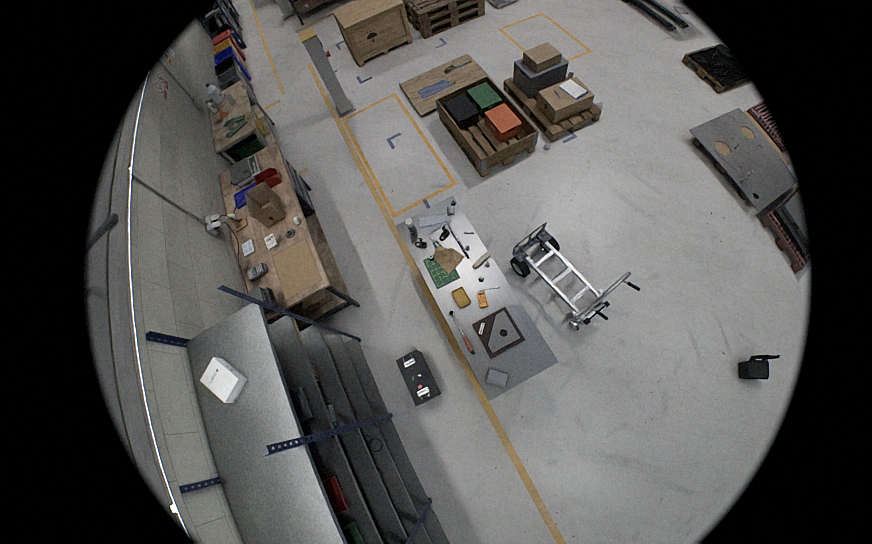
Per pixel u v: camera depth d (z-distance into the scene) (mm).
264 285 2871
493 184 3917
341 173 4274
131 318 1060
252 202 2997
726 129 3605
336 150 4422
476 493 2884
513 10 5011
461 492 2902
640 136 3890
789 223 3047
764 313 3013
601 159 3847
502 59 4616
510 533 2731
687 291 3214
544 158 3948
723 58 4044
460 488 2915
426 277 2672
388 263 3755
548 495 2798
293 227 3032
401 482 2507
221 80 4630
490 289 2570
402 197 4024
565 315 3309
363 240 3897
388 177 4150
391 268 3730
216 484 1527
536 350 2376
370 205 4047
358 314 3600
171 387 1610
